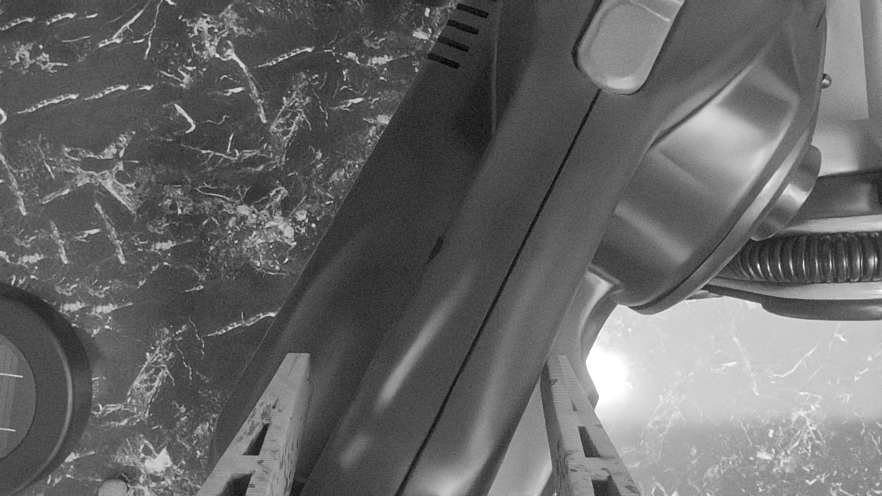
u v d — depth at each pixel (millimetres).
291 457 100
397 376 95
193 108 550
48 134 547
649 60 124
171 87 549
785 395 563
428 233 174
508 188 110
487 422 95
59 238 548
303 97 552
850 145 346
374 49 553
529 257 105
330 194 553
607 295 180
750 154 148
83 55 547
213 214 551
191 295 551
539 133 115
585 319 177
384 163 183
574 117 116
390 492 91
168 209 550
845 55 365
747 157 148
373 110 553
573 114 116
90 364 549
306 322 170
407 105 187
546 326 105
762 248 376
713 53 130
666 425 561
